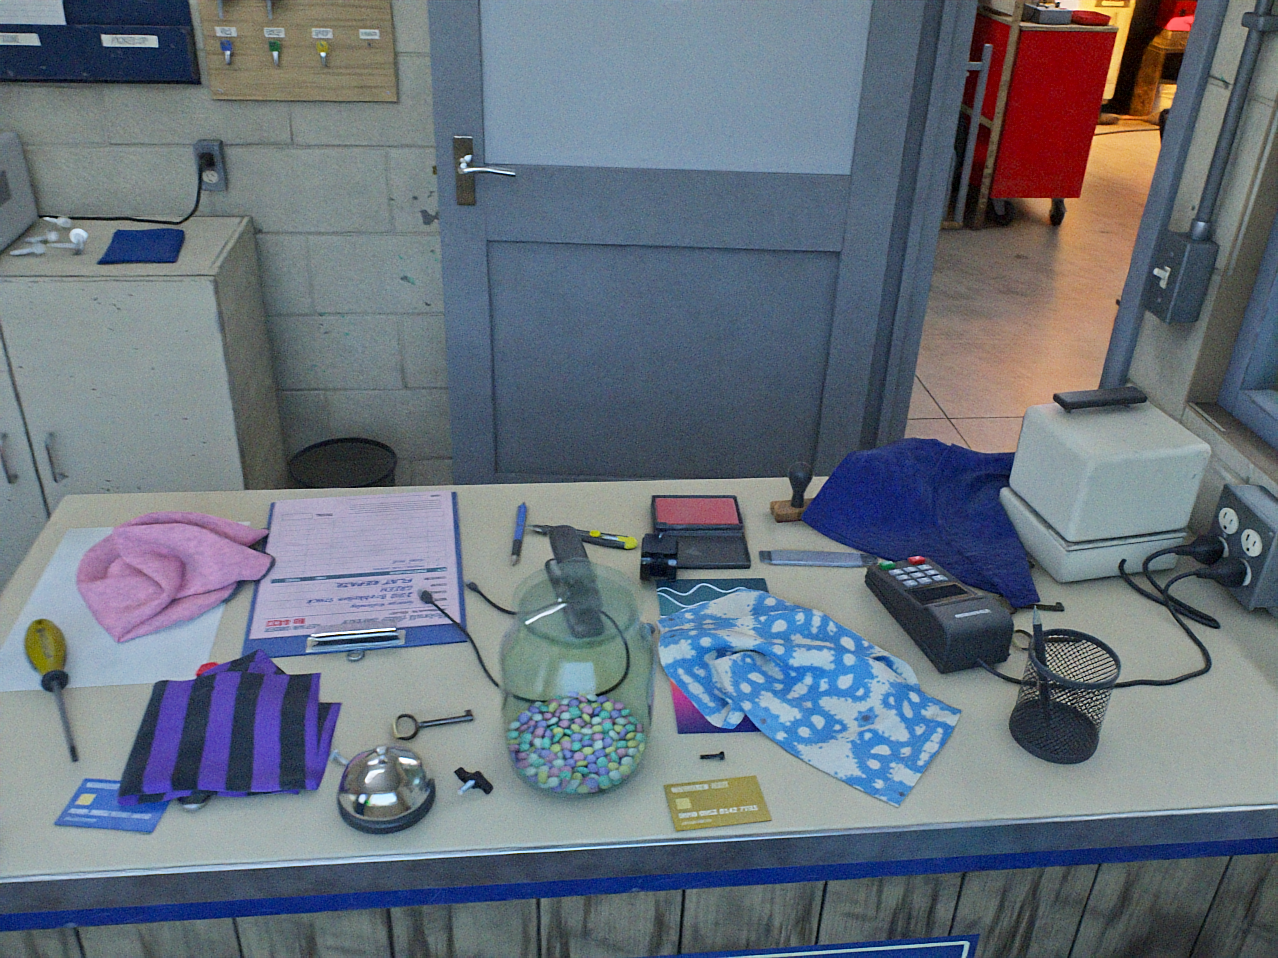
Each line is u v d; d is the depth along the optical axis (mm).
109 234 2483
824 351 2706
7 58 2378
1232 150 1356
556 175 2485
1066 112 5359
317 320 2779
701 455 2847
